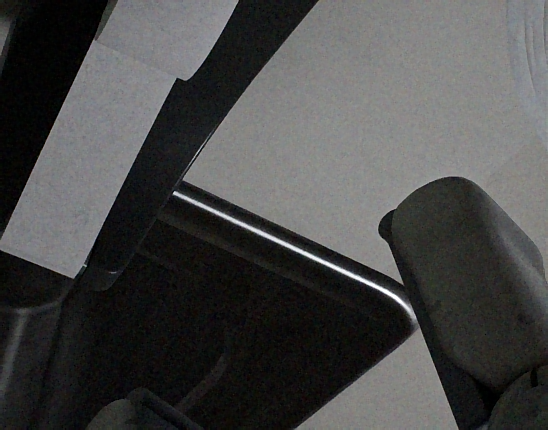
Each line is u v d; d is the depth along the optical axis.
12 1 0.314
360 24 0.302
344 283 0.375
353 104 0.323
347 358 0.405
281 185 0.351
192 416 0.452
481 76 0.308
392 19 0.299
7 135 0.280
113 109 0.264
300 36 0.308
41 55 0.274
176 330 0.489
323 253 0.369
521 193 0.338
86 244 0.280
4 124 0.279
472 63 0.306
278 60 0.315
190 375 0.452
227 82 0.274
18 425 0.673
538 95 0.176
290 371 0.419
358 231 0.361
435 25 0.298
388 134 0.329
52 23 0.269
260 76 0.320
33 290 0.712
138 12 0.224
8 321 0.722
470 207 0.139
